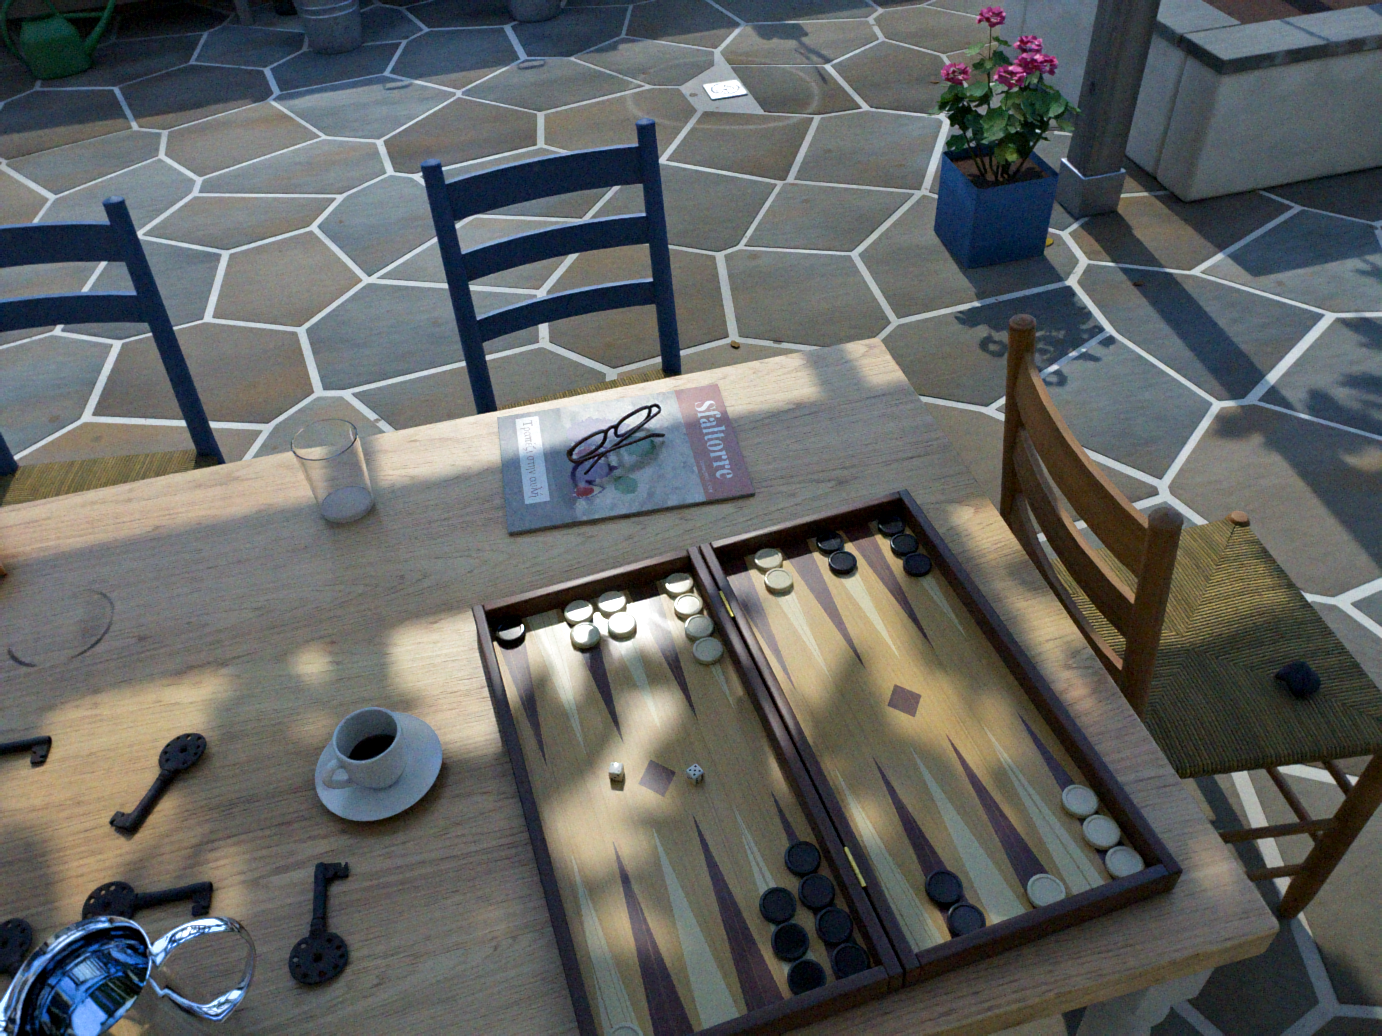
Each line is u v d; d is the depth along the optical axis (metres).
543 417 1.368
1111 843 0.907
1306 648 1.425
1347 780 1.459
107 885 0.929
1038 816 0.936
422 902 0.915
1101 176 3.050
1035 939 0.863
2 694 1.098
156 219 3.411
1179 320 2.742
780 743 0.973
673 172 3.451
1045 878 0.889
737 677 1.059
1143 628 1.107
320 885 0.919
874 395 1.375
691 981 0.849
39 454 2.586
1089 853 0.909
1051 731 0.997
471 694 1.069
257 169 3.616
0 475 1.818
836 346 1.454
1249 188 3.164
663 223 1.772
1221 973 1.579
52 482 1.796
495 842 0.951
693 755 0.998
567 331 2.843
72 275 3.178
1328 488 2.286
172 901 0.927
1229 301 2.790
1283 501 2.265
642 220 1.769
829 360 1.433
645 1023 0.828
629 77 4.018
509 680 1.071
